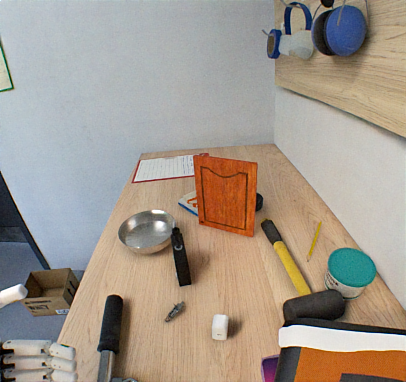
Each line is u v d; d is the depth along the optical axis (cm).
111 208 137.1
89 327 38.5
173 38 94.8
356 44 36.4
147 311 42.1
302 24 62.6
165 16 89.8
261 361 32.1
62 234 146.5
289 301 36.5
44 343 22.0
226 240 58.9
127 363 32.7
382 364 21.6
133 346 35.6
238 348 34.7
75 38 91.3
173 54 98.3
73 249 153.4
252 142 120.2
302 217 64.3
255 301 42.7
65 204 134.8
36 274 137.8
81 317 40.4
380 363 21.7
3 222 178.9
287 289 44.3
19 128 109.9
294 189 77.7
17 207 135.0
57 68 97.1
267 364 31.5
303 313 34.0
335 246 53.0
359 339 24.4
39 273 137.9
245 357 33.1
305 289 40.0
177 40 95.3
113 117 111.1
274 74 103.7
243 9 89.2
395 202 39.5
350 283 36.7
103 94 105.3
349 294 38.5
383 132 41.4
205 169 55.6
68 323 38.9
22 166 121.0
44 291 143.8
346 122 54.8
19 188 128.1
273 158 101.1
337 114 58.5
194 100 109.0
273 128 116.8
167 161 104.6
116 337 34.7
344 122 55.7
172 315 40.3
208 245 57.8
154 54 97.9
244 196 54.3
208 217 62.5
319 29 41.2
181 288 46.8
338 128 59.0
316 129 72.2
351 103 46.9
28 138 113.1
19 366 20.6
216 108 111.2
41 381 22.0
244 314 40.5
